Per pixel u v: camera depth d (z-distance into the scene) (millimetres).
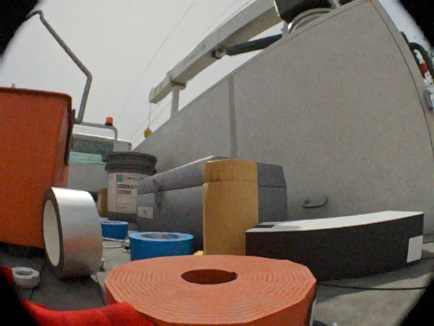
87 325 53
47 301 110
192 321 66
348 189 441
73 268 165
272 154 649
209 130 947
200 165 422
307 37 554
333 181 477
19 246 189
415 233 163
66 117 303
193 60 1682
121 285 97
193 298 90
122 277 110
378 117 386
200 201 401
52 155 242
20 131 210
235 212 292
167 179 543
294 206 564
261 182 444
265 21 1109
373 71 389
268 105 679
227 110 856
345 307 127
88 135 2889
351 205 429
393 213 230
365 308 113
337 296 153
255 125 721
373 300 121
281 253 220
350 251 193
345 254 194
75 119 403
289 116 607
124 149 3223
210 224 301
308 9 690
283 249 220
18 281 105
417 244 158
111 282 98
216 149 890
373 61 385
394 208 338
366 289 148
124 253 361
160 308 76
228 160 305
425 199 276
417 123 302
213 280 143
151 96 2578
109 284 94
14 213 189
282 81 636
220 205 296
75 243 168
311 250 209
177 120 1239
